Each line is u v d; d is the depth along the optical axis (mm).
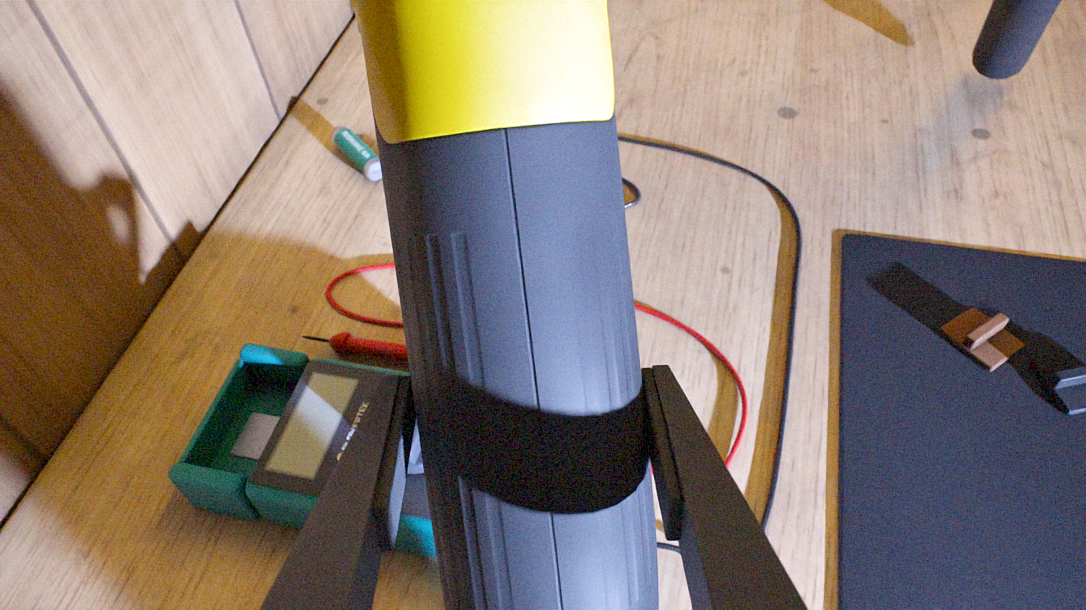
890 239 477
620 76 596
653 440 130
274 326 462
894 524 367
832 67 588
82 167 412
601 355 123
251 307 472
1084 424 393
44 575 375
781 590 100
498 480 122
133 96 439
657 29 632
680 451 123
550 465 121
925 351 425
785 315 447
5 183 369
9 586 373
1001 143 526
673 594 353
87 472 408
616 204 126
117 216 441
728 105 567
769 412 409
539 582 124
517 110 114
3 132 364
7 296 379
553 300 118
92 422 427
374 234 505
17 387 393
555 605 125
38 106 381
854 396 410
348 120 580
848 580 352
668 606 350
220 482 362
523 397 119
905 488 377
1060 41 592
